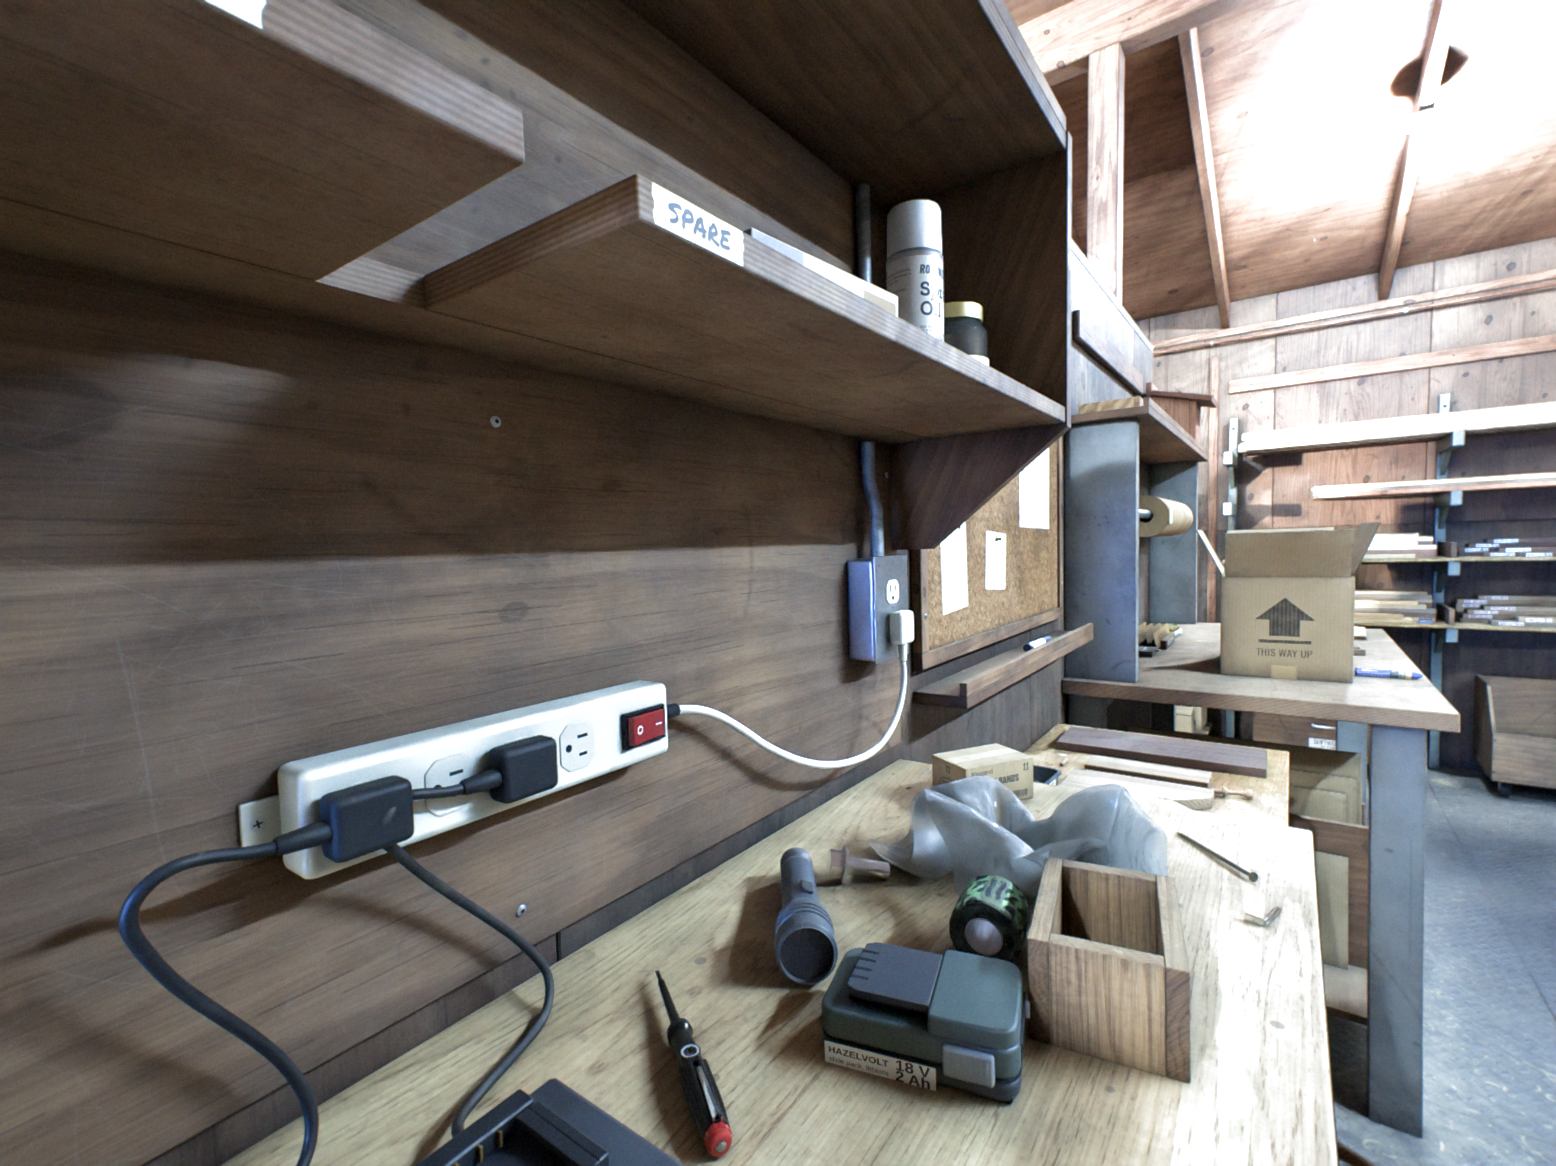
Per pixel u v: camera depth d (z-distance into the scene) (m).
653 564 0.592
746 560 0.694
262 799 0.368
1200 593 4.126
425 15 0.434
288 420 0.377
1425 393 3.515
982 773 0.807
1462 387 3.439
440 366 0.443
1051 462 1.591
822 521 0.807
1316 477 3.781
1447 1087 1.545
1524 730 3.330
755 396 0.614
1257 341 3.891
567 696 0.523
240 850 0.323
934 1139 0.368
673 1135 0.375
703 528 0.642
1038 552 1.519
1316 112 2.730
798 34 0.599
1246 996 0.475
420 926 0.438
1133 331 2.435
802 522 0.773
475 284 0.347
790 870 0.605
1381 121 2.742
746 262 0.334
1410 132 2.703
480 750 0.432
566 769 0.483
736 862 0.691
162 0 0.167
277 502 0.373
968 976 0.434
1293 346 3.801
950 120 0.726
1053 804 0.817
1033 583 1.492
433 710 0.442
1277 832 0.728
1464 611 3.314
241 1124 0.380
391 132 0.219
